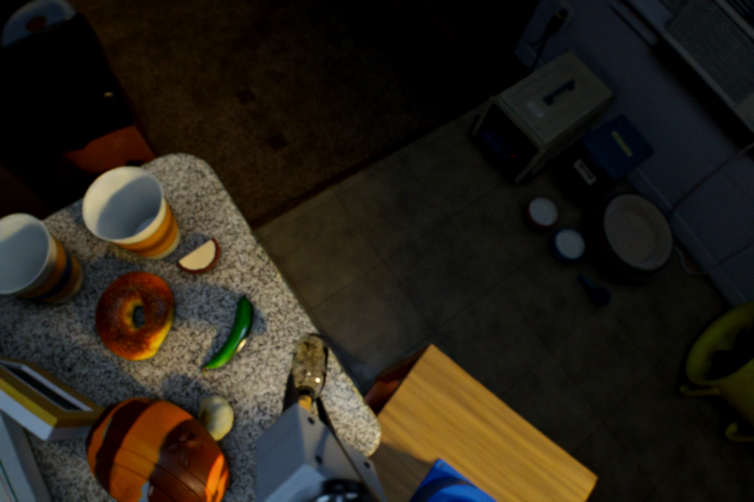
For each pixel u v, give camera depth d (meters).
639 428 1.502
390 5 1.837
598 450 1.451
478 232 1.671
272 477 0.268
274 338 0.546
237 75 1.744
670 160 1.675
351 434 0.522
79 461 0.454
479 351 1.506
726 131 1.425
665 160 1.694
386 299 1.515
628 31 1.534
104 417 0.403
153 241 0.493
